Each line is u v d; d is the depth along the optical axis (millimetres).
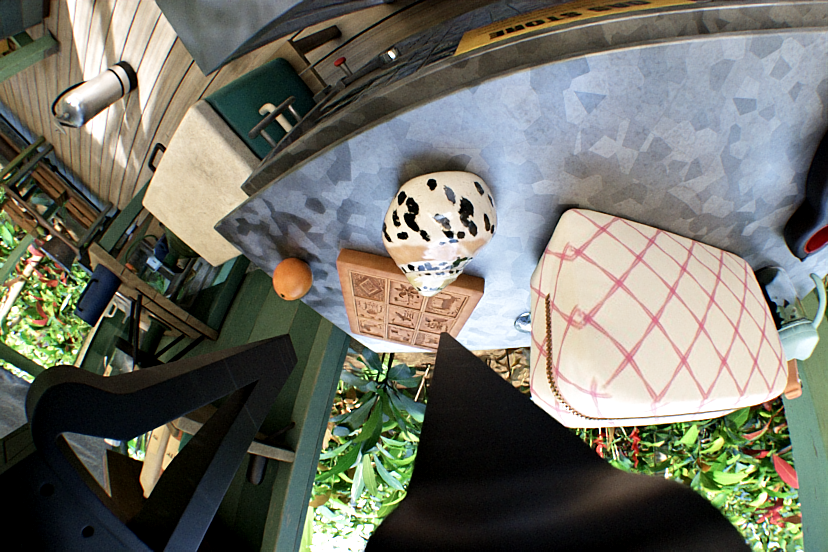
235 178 503
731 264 170
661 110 122
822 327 172
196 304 1354
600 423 167
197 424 287
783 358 116
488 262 282
